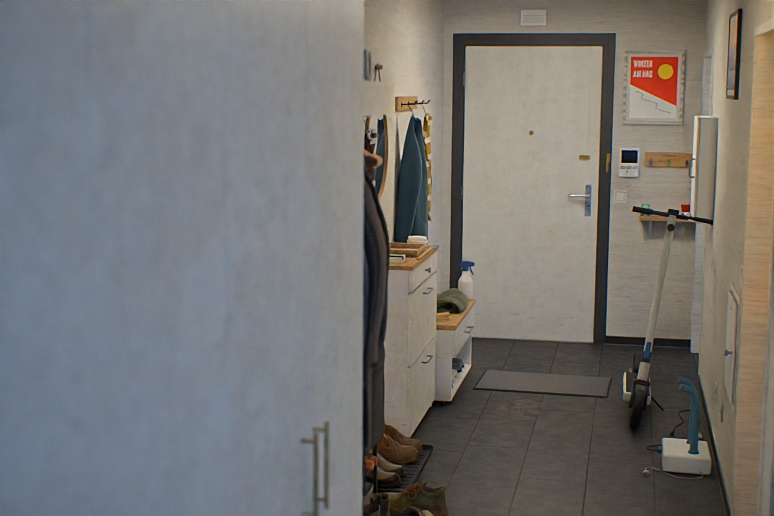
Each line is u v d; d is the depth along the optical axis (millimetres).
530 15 8337
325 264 2951
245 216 2321
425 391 6518
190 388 2058
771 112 4684
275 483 2588
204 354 2121
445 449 6073
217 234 2166
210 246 2132
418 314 6212
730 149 5742
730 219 5603
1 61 1406
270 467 2546
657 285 6508
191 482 2079
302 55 2680
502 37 8428
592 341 8606
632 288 8495
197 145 2051
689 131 8272
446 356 6849
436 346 6852
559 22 8345
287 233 2612
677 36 8203
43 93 1508
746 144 4956
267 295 2482
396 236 6930
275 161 2505
